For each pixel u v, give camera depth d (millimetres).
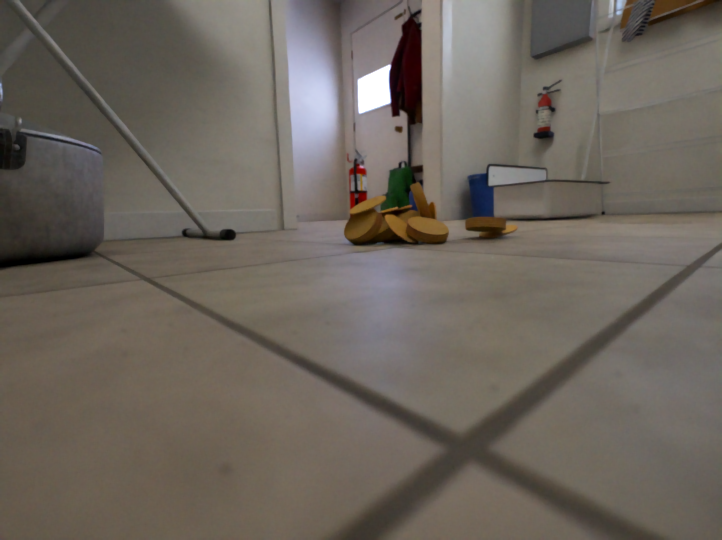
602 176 2244
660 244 469
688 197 2066
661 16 2000
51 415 98
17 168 447
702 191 2023
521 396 99
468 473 70
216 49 1230
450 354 130
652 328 150
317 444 81
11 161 442
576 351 129
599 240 554
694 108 2012
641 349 129
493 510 62
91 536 60
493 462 73
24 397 109
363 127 3984
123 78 1064
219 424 90
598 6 2267
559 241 560
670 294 206
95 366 129
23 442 86
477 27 2245
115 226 1068
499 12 2397
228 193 1298
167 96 1143
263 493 67
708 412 90
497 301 203
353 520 60
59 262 498
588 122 2381
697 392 99
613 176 2313
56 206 494
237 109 1294
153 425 91
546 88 2479
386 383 109
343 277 299
